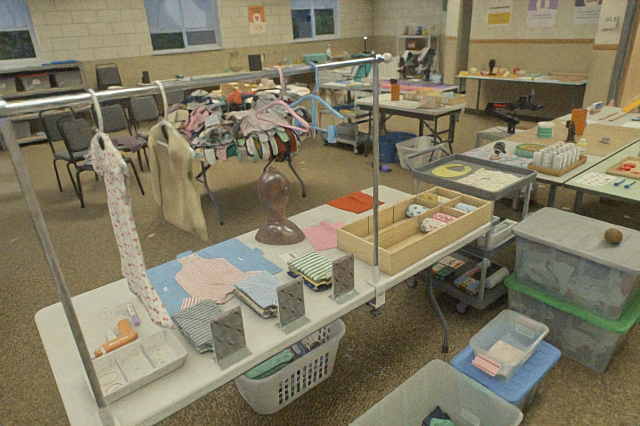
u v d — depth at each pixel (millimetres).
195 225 969
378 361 2285
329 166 5382
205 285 1667
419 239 1734
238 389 2157
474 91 7569
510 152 3071
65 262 3452
